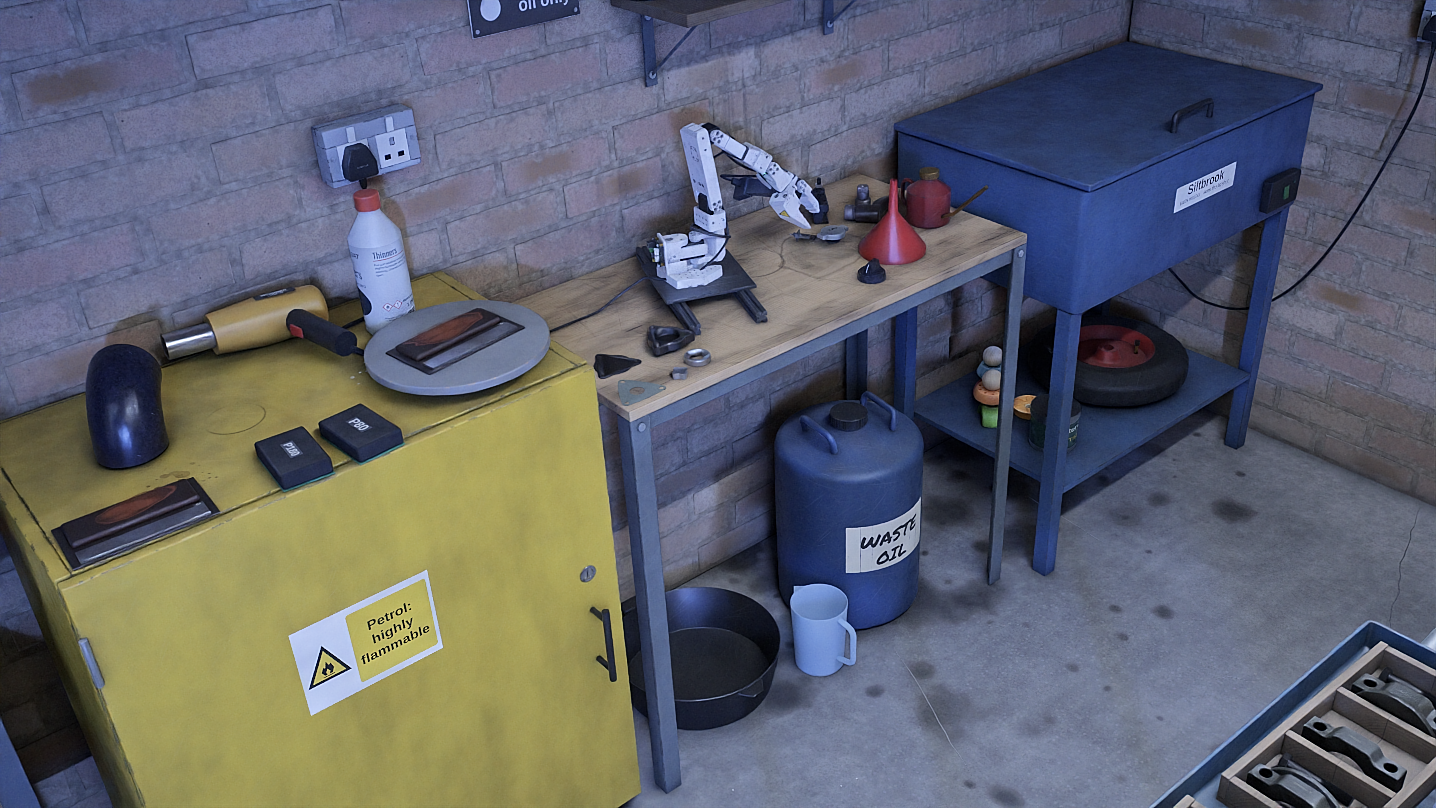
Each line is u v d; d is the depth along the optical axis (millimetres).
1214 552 2864
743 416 2777
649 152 2351
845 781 2359
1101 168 2403
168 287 1888
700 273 2231
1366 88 2741
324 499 1654
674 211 2438
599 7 2168
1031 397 3003
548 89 2166
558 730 2099
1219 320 3227
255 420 1772
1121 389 2928
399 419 1757
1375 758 1275
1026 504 3047
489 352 1824
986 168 2520
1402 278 2830
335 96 1938
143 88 1764
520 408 1799
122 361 1693
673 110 2347
